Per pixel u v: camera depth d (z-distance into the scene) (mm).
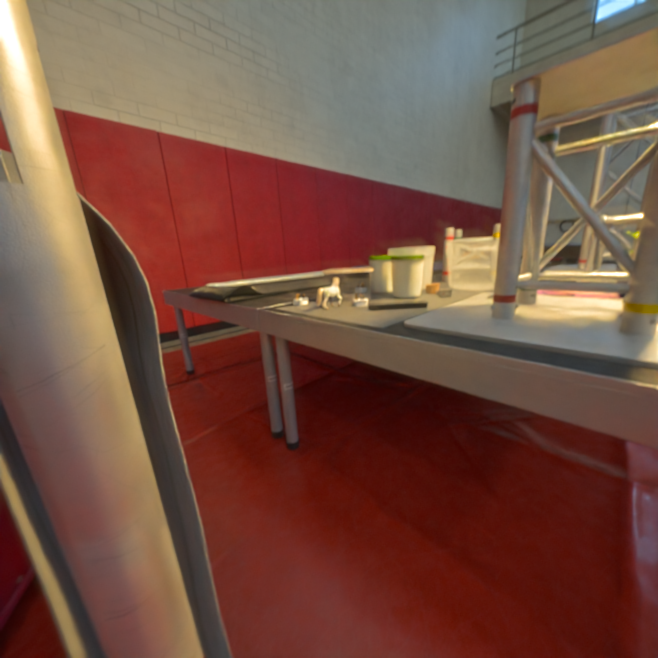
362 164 4499
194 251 2897
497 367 510
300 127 3612
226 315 1273
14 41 88
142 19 2392
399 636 606
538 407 478
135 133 2426
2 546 637
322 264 4145
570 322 653
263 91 3208
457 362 560
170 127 2644
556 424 1285
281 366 1101
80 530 117
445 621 626
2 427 202
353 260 4602
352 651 586
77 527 117
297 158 3650
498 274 690
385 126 4746
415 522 856
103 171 2319
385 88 4607
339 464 1106
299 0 3346
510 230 650
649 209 506
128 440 126
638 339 522
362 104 4304
